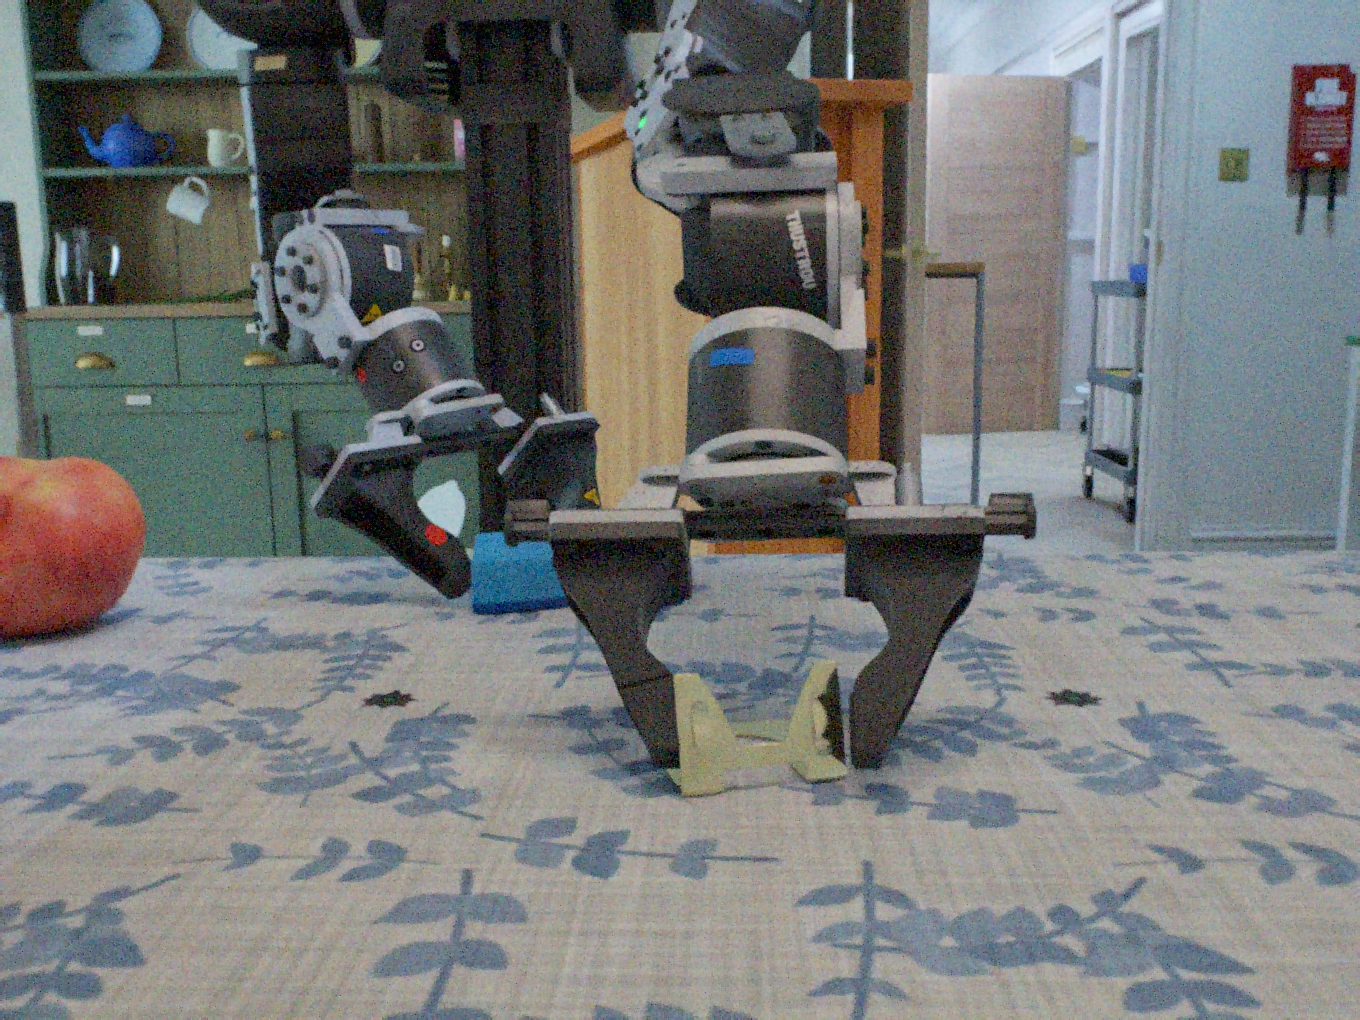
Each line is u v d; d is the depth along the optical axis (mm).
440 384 663
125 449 3487
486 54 837
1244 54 3701
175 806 394
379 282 694
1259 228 3787
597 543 417
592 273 2443
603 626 411
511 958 304
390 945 311
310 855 360
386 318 675
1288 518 3938
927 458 6740
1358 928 312
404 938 314
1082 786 399
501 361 872
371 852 361
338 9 825
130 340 3427
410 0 796
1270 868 343
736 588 654
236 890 340
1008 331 7641
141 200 3785
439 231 3786
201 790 406
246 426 3463
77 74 3540
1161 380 3853
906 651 399
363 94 3721
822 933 313
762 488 429
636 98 671
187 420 3471
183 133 3748
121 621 609
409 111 3727
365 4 822
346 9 826
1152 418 3908
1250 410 3881
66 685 514
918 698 483
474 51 828
